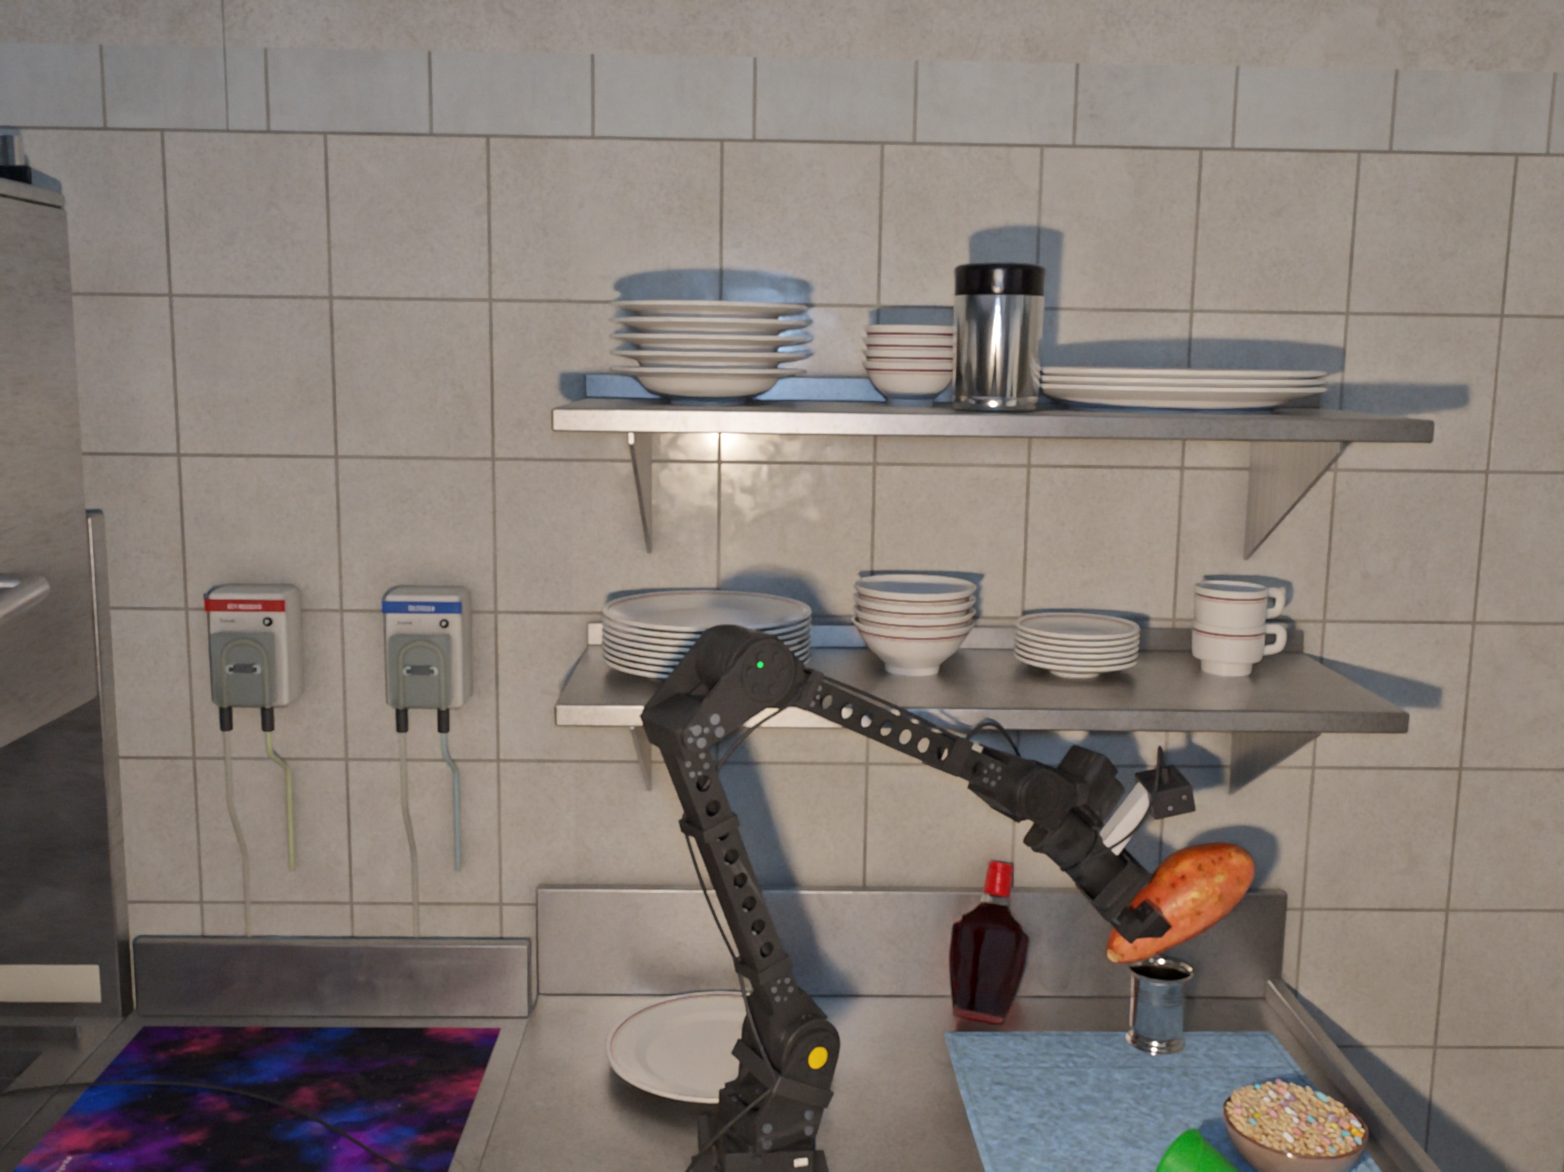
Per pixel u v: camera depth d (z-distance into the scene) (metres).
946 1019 1.886
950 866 1.943
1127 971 1.951
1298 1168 1.456
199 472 1.840
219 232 1.793
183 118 1.773
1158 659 1.838
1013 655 1.849
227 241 1.795
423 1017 1.870
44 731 1.799
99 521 1.781
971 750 1.481
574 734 1.904
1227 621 1.726
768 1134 1.375
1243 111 1.797
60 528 1.687
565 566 1.868
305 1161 1.535
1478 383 1.854
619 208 1.798
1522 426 1.864
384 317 1.814
